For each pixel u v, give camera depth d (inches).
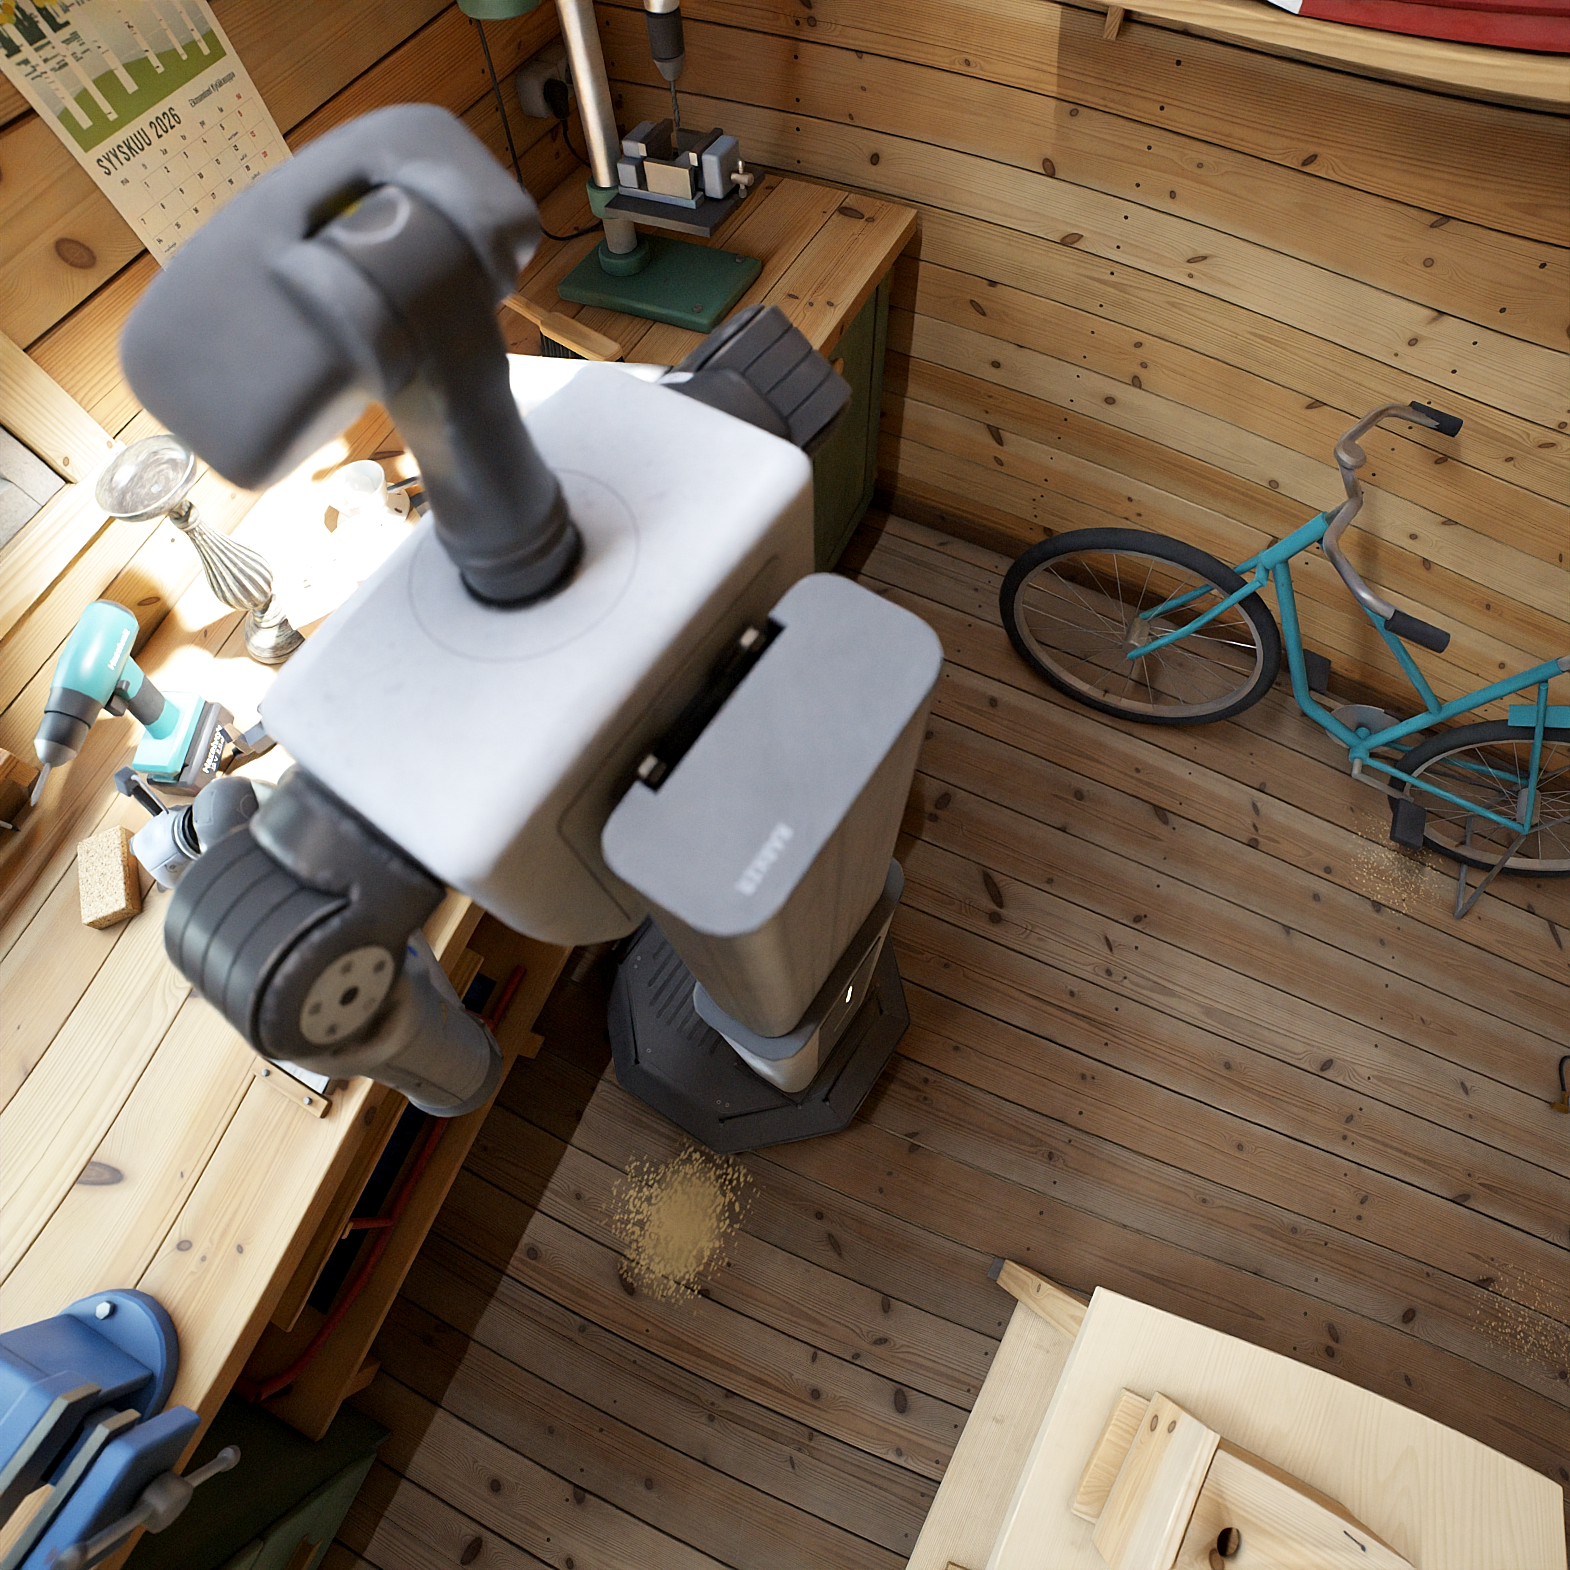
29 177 28.81
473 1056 27.10
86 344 32.31
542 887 17.66
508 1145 63.63
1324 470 58.62
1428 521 57.54
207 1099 32.04
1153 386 59.73
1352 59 30.19
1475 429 49.77
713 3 47.03
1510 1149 62.07
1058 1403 35.11
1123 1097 64.89
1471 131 37.53
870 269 50.71
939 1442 55.37
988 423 70.52
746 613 19.43
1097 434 66.31
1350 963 68.53
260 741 37.10
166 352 9.87
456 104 44.25
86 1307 28.17
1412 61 29.56
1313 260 45.96
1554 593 56.91
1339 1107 63.96
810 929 21.04
